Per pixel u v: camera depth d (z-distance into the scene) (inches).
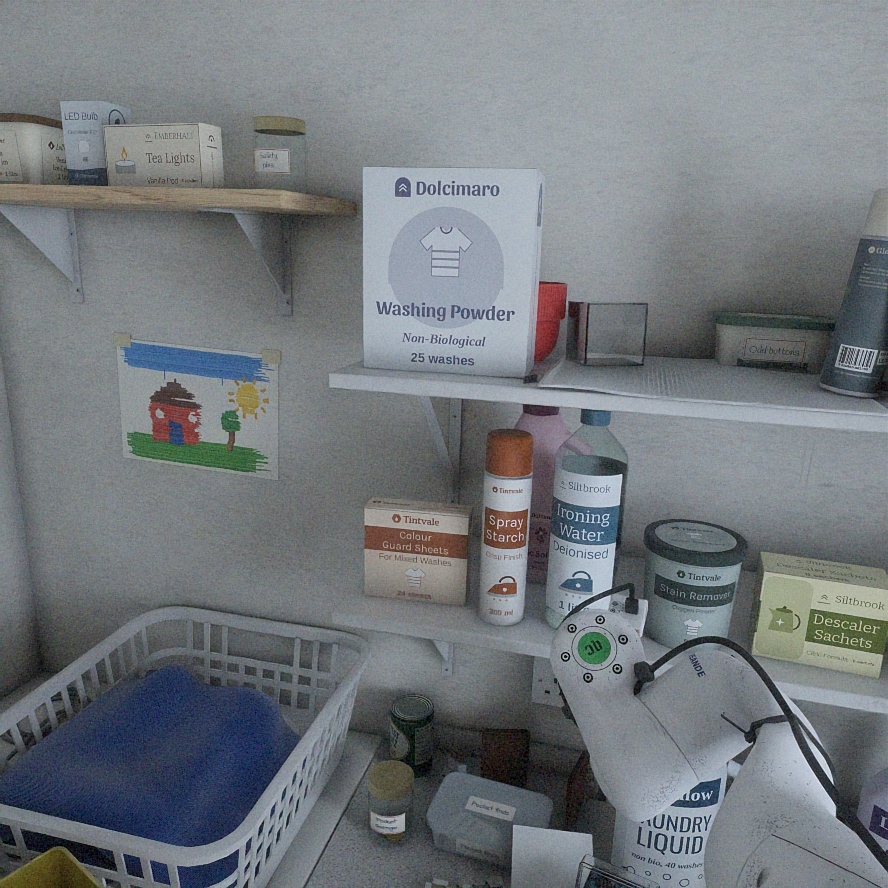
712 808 36.97
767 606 32.80
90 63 44.72
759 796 16.51
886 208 28.77
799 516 41.09
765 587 32.62
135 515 52.39
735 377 34.10
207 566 51.96
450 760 47.38
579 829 44.04
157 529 52.23
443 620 35.71
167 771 38.62
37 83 45.91
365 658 46.93
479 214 31.79
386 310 33.75
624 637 22.92
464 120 40.22
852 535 40.65
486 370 33.46
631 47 37.37
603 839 43.37
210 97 43.41
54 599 56.24
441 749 50.32
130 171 39.11
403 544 36.85
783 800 16.27
